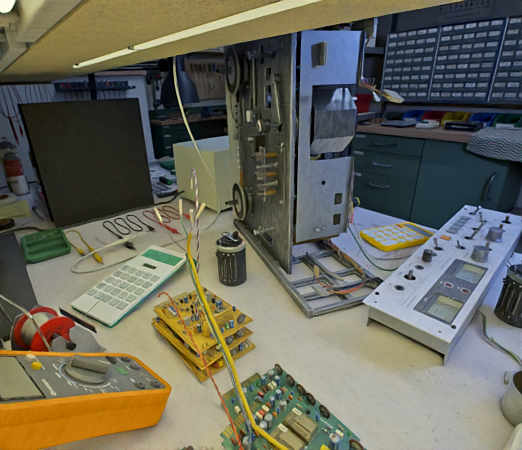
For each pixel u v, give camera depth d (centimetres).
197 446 32.7
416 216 187.6
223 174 89.2
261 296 56.0
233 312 45.7
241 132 72.5
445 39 174.4
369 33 47.5
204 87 462.8
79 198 87.1
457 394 37.2
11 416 21.7
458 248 55.2
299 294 53.5
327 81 48.4
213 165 86.5
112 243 72.8
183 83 110.8
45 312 44.4
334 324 48.9
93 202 89.8
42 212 98.9
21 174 114.7
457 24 169.0
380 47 216.3
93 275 63.9
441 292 45.2
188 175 98.2
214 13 24.1
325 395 37.7
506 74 158.8
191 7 22.1
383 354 43.1
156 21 26.1
